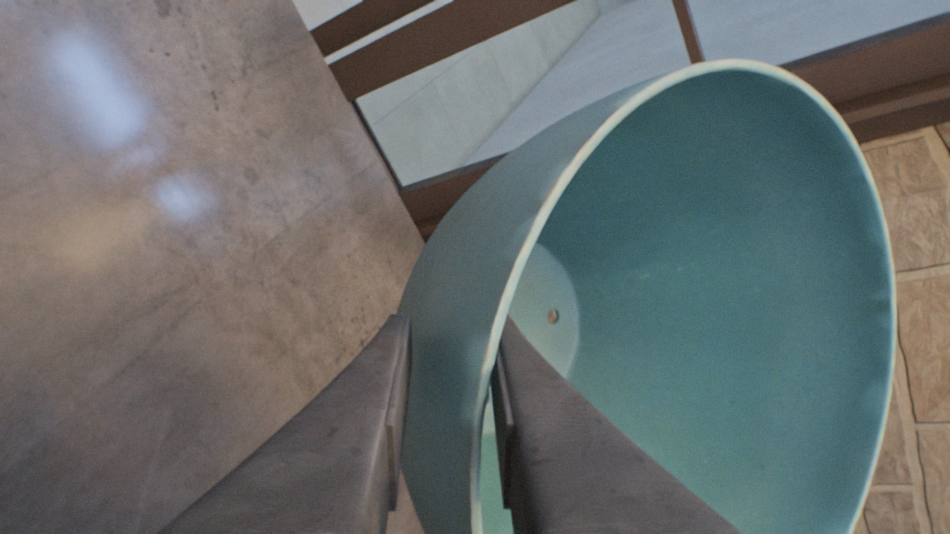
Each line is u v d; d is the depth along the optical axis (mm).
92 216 373
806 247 225
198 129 447
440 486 125
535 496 77
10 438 317
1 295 325
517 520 87
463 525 118
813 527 215
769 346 246
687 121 197
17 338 328
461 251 137
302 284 506
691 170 224
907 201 551
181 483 391
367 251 580
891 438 704
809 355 236
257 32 511
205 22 468
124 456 364
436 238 165
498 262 120
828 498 218
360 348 550
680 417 261
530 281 267
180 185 427
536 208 120
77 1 386
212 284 436
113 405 364
